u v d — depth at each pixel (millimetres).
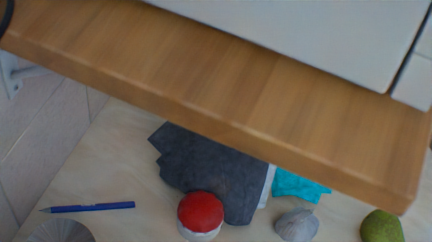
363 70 366
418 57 338
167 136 850
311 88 391
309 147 362
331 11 342
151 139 858
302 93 388
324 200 846
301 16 355
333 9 340
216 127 377
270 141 364
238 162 796
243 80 389
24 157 700
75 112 804
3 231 715
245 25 382
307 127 371
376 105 388
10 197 701
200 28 414
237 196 779
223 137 382
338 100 387
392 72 357
